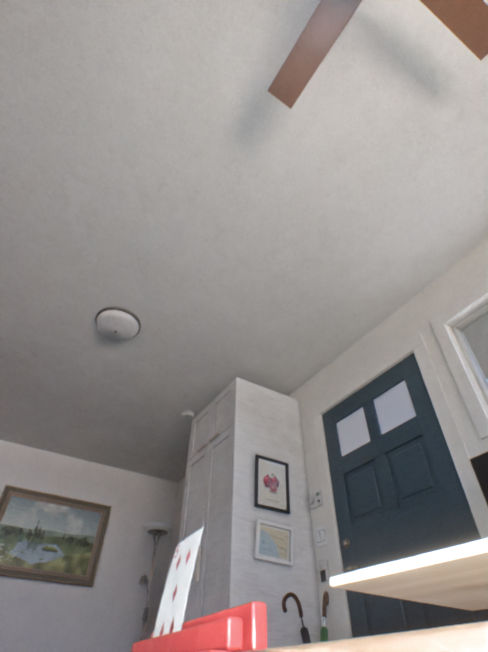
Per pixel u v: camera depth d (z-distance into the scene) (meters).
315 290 2.671
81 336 3.039
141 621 4.001
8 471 4.161
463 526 1.854
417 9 1.571
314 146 1.974
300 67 1.561
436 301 2.513
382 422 2.547
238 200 2.194
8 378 3.456
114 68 1.735
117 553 4.251
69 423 4.017
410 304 2.702
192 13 1.590
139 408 3.790
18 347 3.145
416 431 2.279
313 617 2.337
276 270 2.550
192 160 2.032
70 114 1.875
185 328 2.960
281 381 3.441
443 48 1.666
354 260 2.485
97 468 4.666
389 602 2.033
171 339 3.053
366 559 2.244
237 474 2.646
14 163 2.051
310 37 1.493
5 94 1.813
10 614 3.510
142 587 4.185
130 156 2.020
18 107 1.853
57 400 3.705
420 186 2.121
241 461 2.725
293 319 2.877
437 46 1.661
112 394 3.619
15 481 4.142
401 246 2.404
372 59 1.699
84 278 2.616
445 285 2.498
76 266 2.543
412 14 1.583
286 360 3.227
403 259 2.474
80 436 4.217
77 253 2.468
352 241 2.382
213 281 2.623
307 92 1.797
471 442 1.974
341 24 1.452
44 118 1.889
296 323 2.908
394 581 0.150
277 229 2.327
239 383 3.156
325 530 2.591
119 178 2.107
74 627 3.693
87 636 3.704
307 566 2.516
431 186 2.120
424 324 2.528
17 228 2.339
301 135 1.936
